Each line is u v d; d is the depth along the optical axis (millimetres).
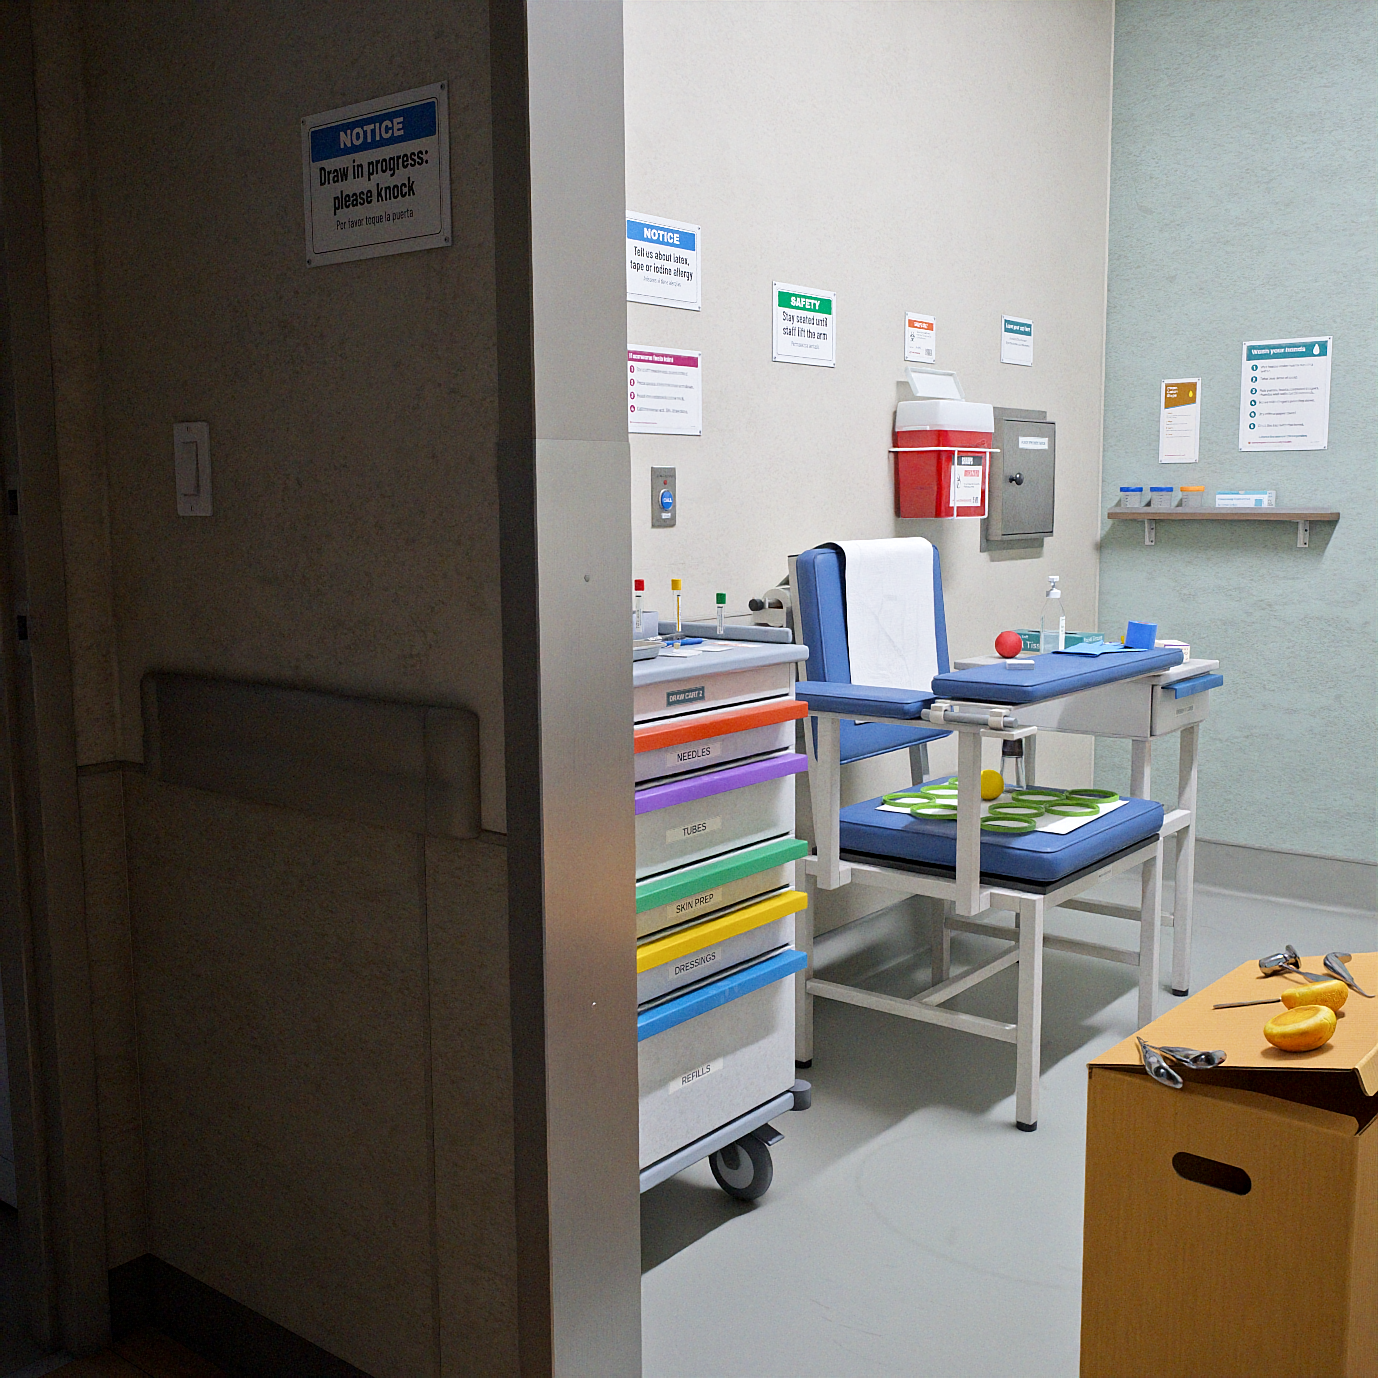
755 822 2305
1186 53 4178
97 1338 2061
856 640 3046
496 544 1540
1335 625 4092
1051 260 4110
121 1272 2093
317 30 1628
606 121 1520
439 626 1607
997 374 3916
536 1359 1615
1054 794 3114
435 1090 1692
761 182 3060
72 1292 2030
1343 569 4064
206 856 1929
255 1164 1934
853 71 3290
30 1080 2009
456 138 1514
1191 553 4318
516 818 1546
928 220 3585
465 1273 1693
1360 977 1887
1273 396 4127
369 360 1632
